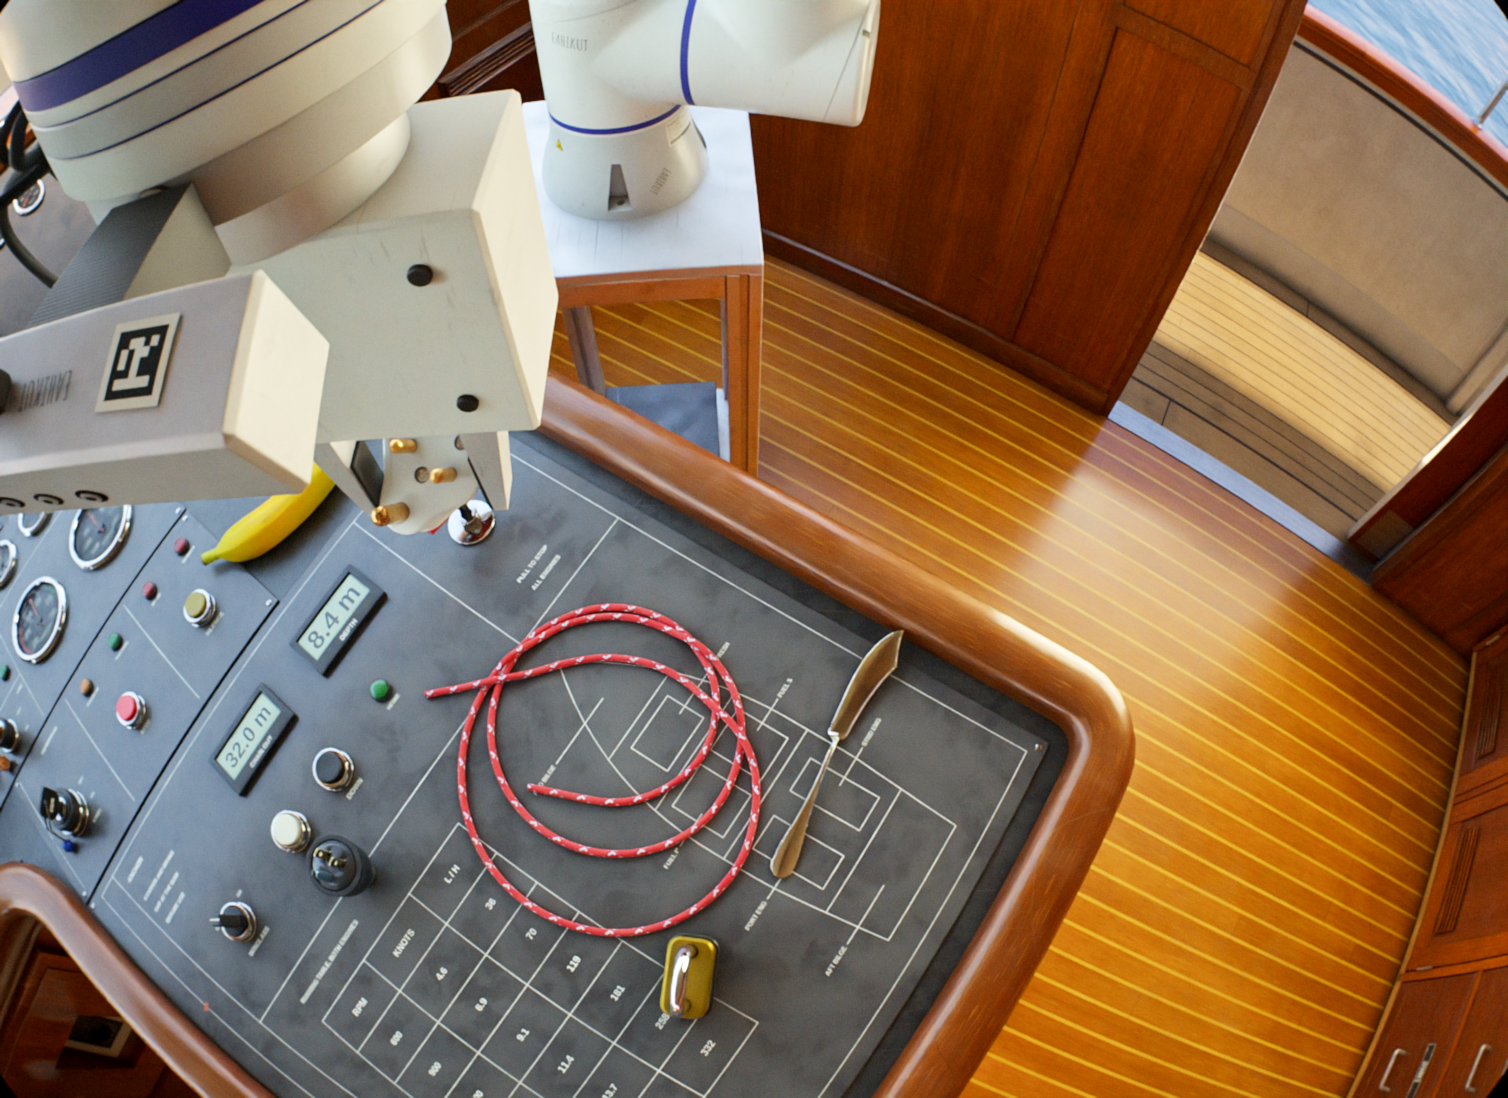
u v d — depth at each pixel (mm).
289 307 99
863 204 1721
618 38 693
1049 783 544
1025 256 1584
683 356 1858
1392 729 1448
